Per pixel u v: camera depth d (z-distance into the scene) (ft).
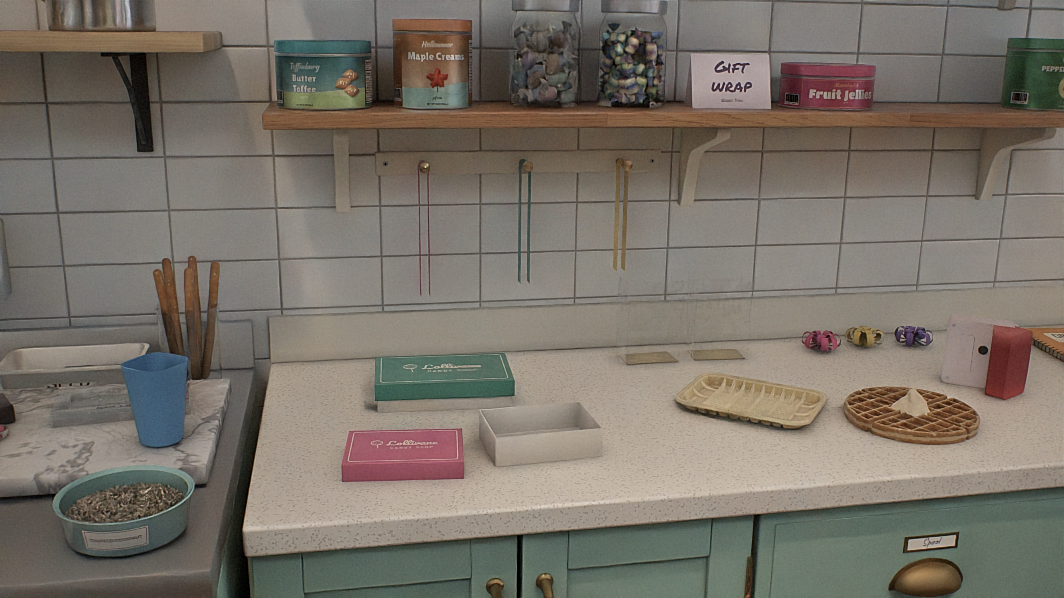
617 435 4.295
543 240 5.281
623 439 4.254
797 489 3.851
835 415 4.554
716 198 5.413
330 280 5.111
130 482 3.573
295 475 3.863
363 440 4.014
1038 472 4.063
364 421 4.402
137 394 3.786
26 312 4.854
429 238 5.157
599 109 4.665
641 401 4.691
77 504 3.432
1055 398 4.803
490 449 4.036
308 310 5.129
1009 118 4.937
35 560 3.213
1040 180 5.781
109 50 3.949
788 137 5.404
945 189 5.673
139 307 4.956
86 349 4.830
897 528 4.051
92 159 4.738
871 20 5.326
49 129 4.670
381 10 4.823
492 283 5.285
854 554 4.042
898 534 4.060
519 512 3.640
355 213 5.050
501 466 3.970
